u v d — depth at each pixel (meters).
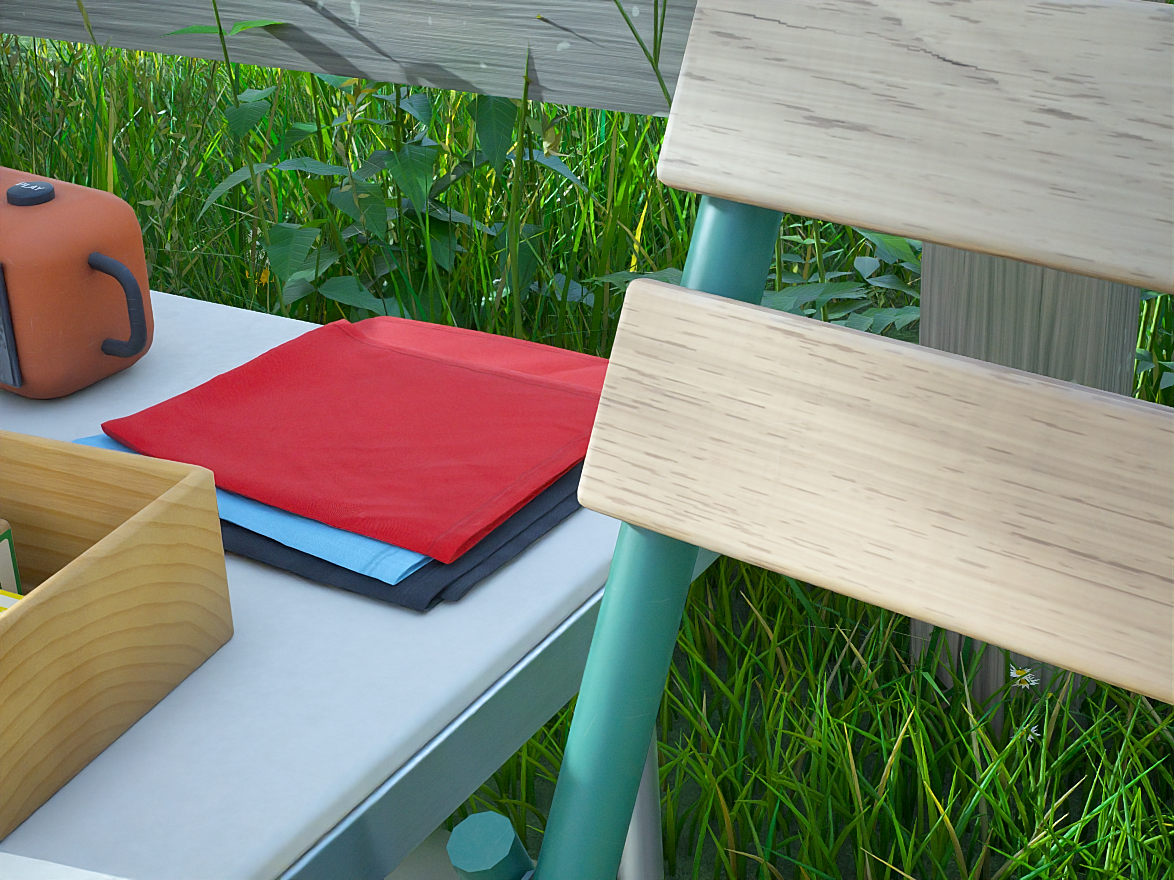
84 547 0.594
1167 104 0.427
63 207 0.730
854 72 0.471
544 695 0.608
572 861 0.517
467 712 0.572
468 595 0.606
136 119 2.923
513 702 0.592
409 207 1.793
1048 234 0.441
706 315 0.490
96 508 0.585
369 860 0.539
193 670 0.572
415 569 0.610
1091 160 0.436
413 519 0.623
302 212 2.113
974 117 0.453
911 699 1.341
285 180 2.077
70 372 0.734
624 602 0.512
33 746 0.509
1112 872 1.137
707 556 0.693
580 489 0.508
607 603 0.516
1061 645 0.433
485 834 0.532
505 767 1.375
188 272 1.944
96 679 0.530
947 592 0.449
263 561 0.623
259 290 1.877
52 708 0.514
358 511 0.629
